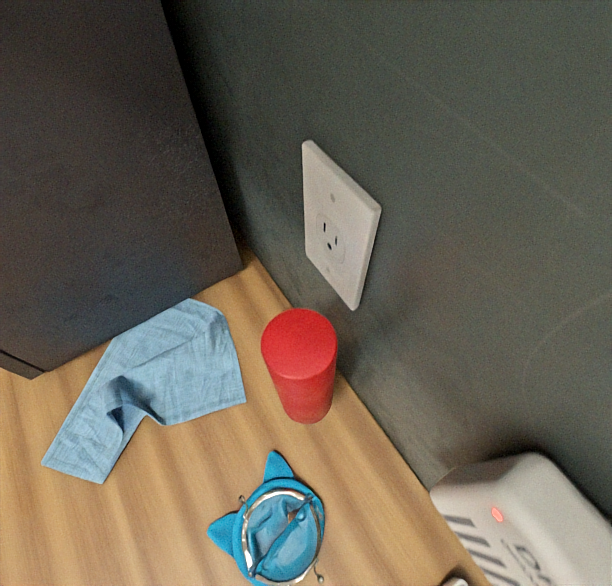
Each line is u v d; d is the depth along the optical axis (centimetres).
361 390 40.8
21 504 38.0
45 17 21.0
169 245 39.8
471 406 21.2
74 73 23.7
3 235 28.8
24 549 36.0
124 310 43.5
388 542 35.7
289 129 23.5
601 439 13.9
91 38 22.9
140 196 33.2
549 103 9.6
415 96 13.3
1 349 37.2
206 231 41.5
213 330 45.7
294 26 17.5
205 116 39.6
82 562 35.3
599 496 15.6
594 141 9.1
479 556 20.5
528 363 15.2
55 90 23.8
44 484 38.9
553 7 8.5
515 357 15.7
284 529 36.0
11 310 34.4
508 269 13.6
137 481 38.9
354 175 19.6
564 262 11.5
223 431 41.3
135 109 27.5
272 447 40.3
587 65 8.5
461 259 15.6
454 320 18.3
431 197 15.2
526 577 16.3
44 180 27.5
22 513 37.5
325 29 15.7
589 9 7.9
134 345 46.8
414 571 34.5
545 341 13.8
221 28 24.7
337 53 15.8
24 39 21.2
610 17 7.7
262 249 48.4
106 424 41.0
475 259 14.8
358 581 34.2
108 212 32.6
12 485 38.9
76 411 42.6
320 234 26.0
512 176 11.5
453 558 34.9
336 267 26.6
